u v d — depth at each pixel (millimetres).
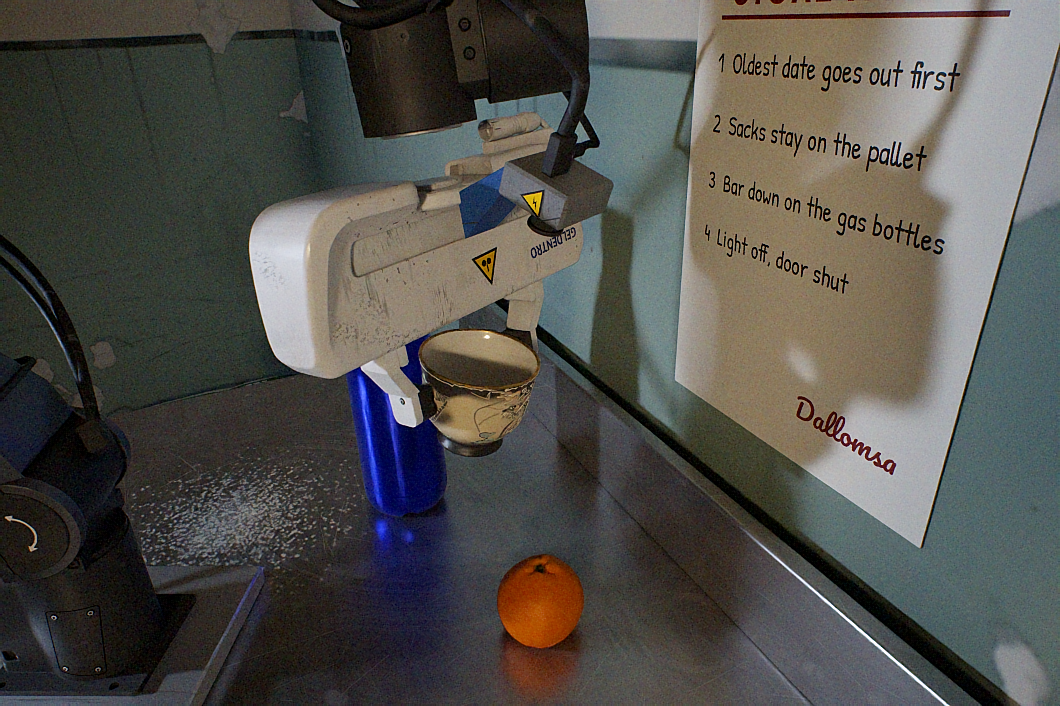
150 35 1616
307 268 281
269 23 1709
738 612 463
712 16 411
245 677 445
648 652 453
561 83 334
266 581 521
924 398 338
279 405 759
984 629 338
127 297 1809
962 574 342
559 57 266
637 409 596
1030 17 261
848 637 374
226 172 1796
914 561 367
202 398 779
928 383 334
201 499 614
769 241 409
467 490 613
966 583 342
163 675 429
